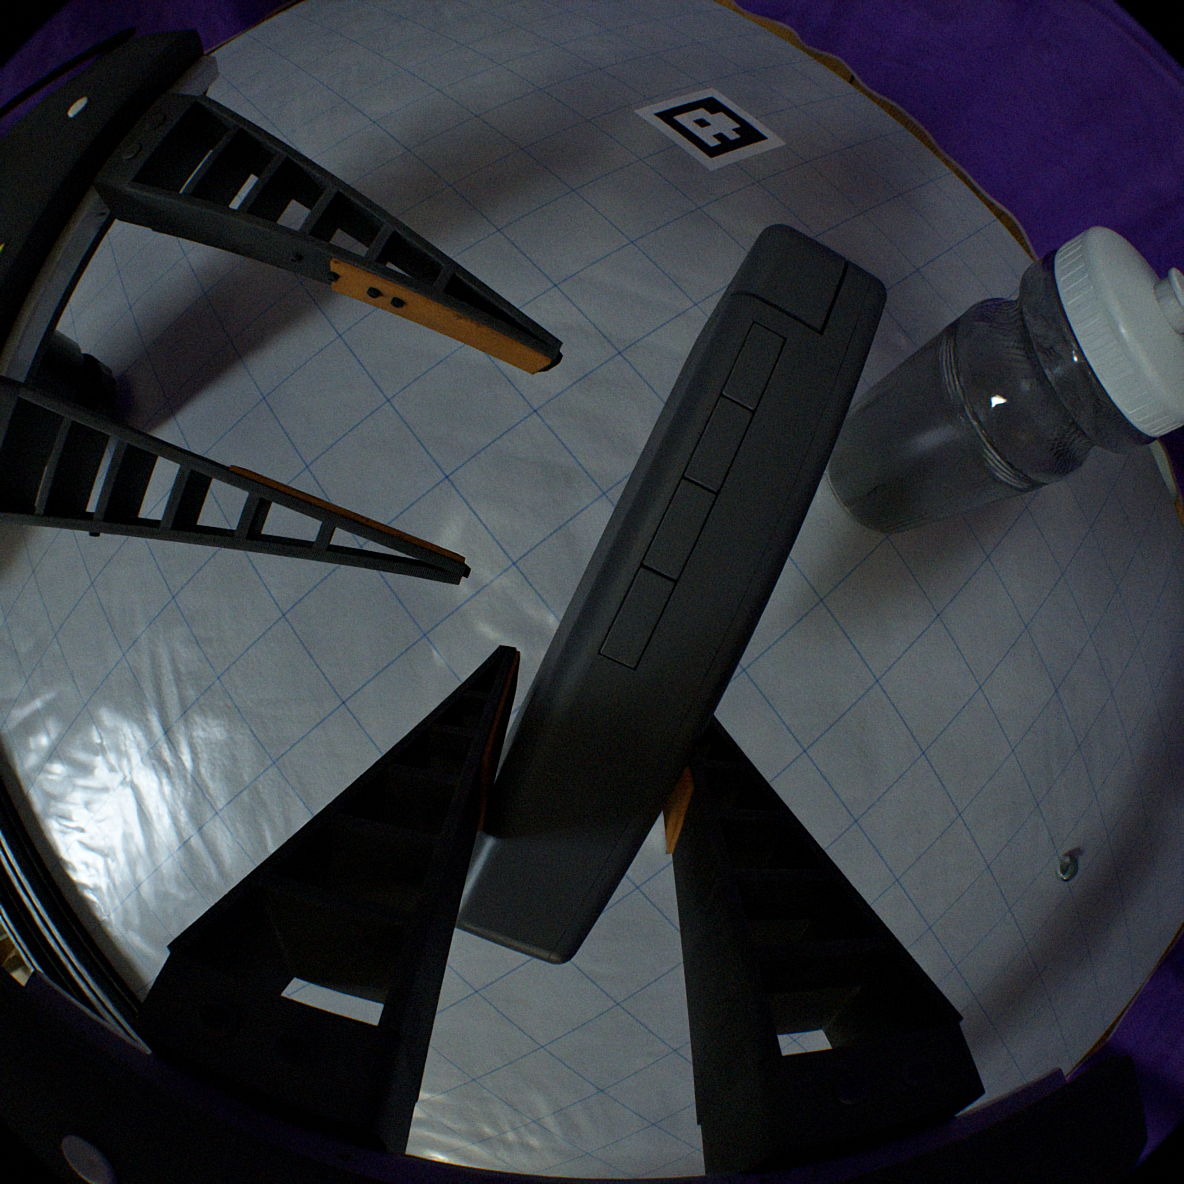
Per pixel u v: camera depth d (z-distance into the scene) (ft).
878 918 0.204
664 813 0.349
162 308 0.904
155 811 0.837
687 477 0.307
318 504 0.308
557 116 0.978
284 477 0.896
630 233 0.960
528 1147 0.820
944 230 1.014
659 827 0.890
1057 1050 0.887
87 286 0.896
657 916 0.878
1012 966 0.901
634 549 0.308
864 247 0.990
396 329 0.924
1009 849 0.919
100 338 0.891
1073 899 0.920
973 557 0.952
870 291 0.303
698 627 0.311
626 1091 0.846
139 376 0.891
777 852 0.279
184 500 0.278
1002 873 0.914
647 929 0.876
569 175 0.965
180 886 0.828
